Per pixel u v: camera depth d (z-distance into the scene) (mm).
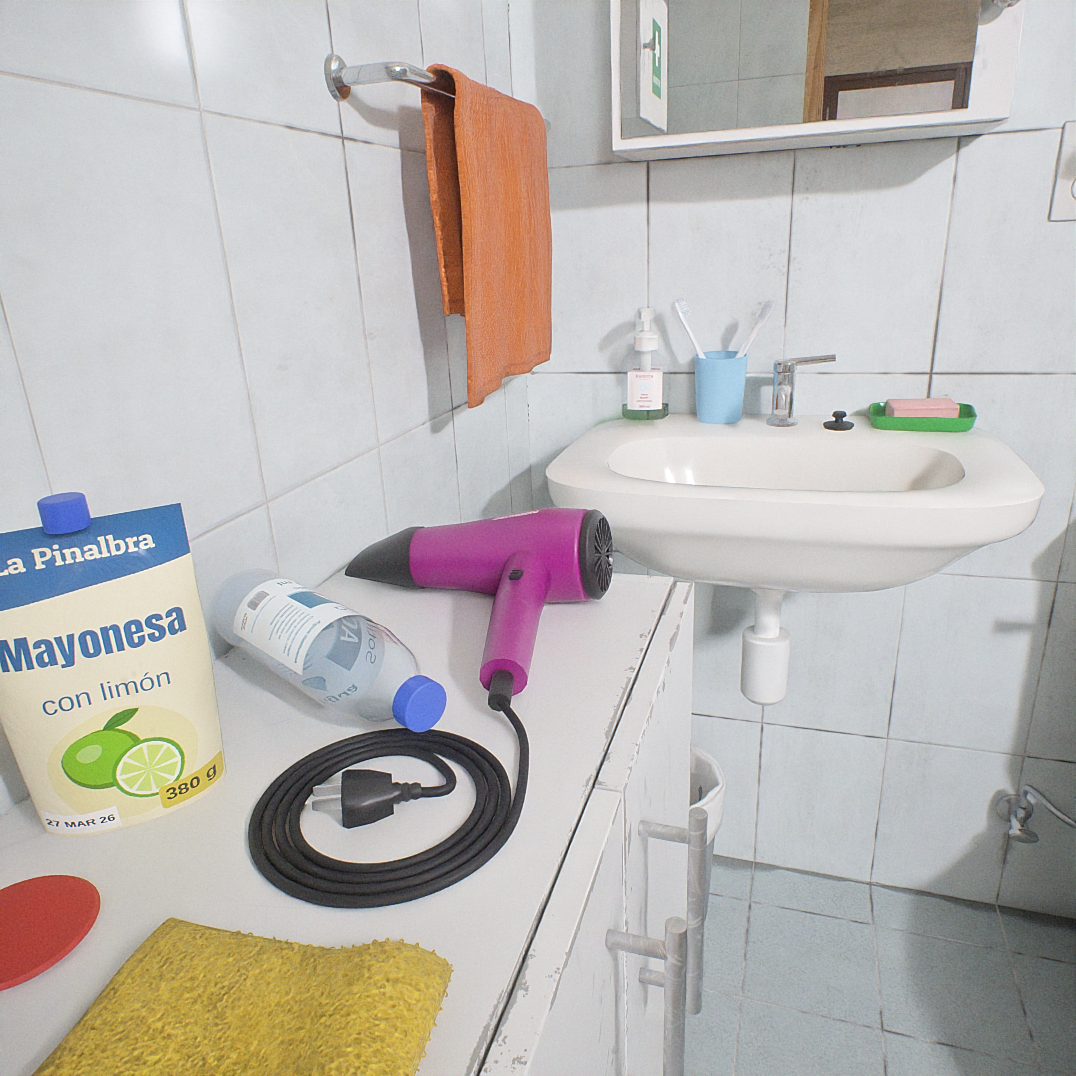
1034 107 999
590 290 1240
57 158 483
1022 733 1270
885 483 1046
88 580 426
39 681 421
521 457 1325
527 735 524
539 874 408
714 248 1166
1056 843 1315
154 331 563
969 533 808
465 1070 313
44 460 487
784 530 852
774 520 850
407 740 514
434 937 374
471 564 700
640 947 440
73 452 507
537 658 620
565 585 673
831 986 1251
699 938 543
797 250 1134
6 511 466
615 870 462
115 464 538
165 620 446
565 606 705
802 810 1438
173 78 565
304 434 741
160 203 561
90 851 440
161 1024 323
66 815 441
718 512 866
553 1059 351
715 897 1429
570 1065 384
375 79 737
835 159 1082
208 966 349
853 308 1137
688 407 1255
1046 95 991
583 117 1160
